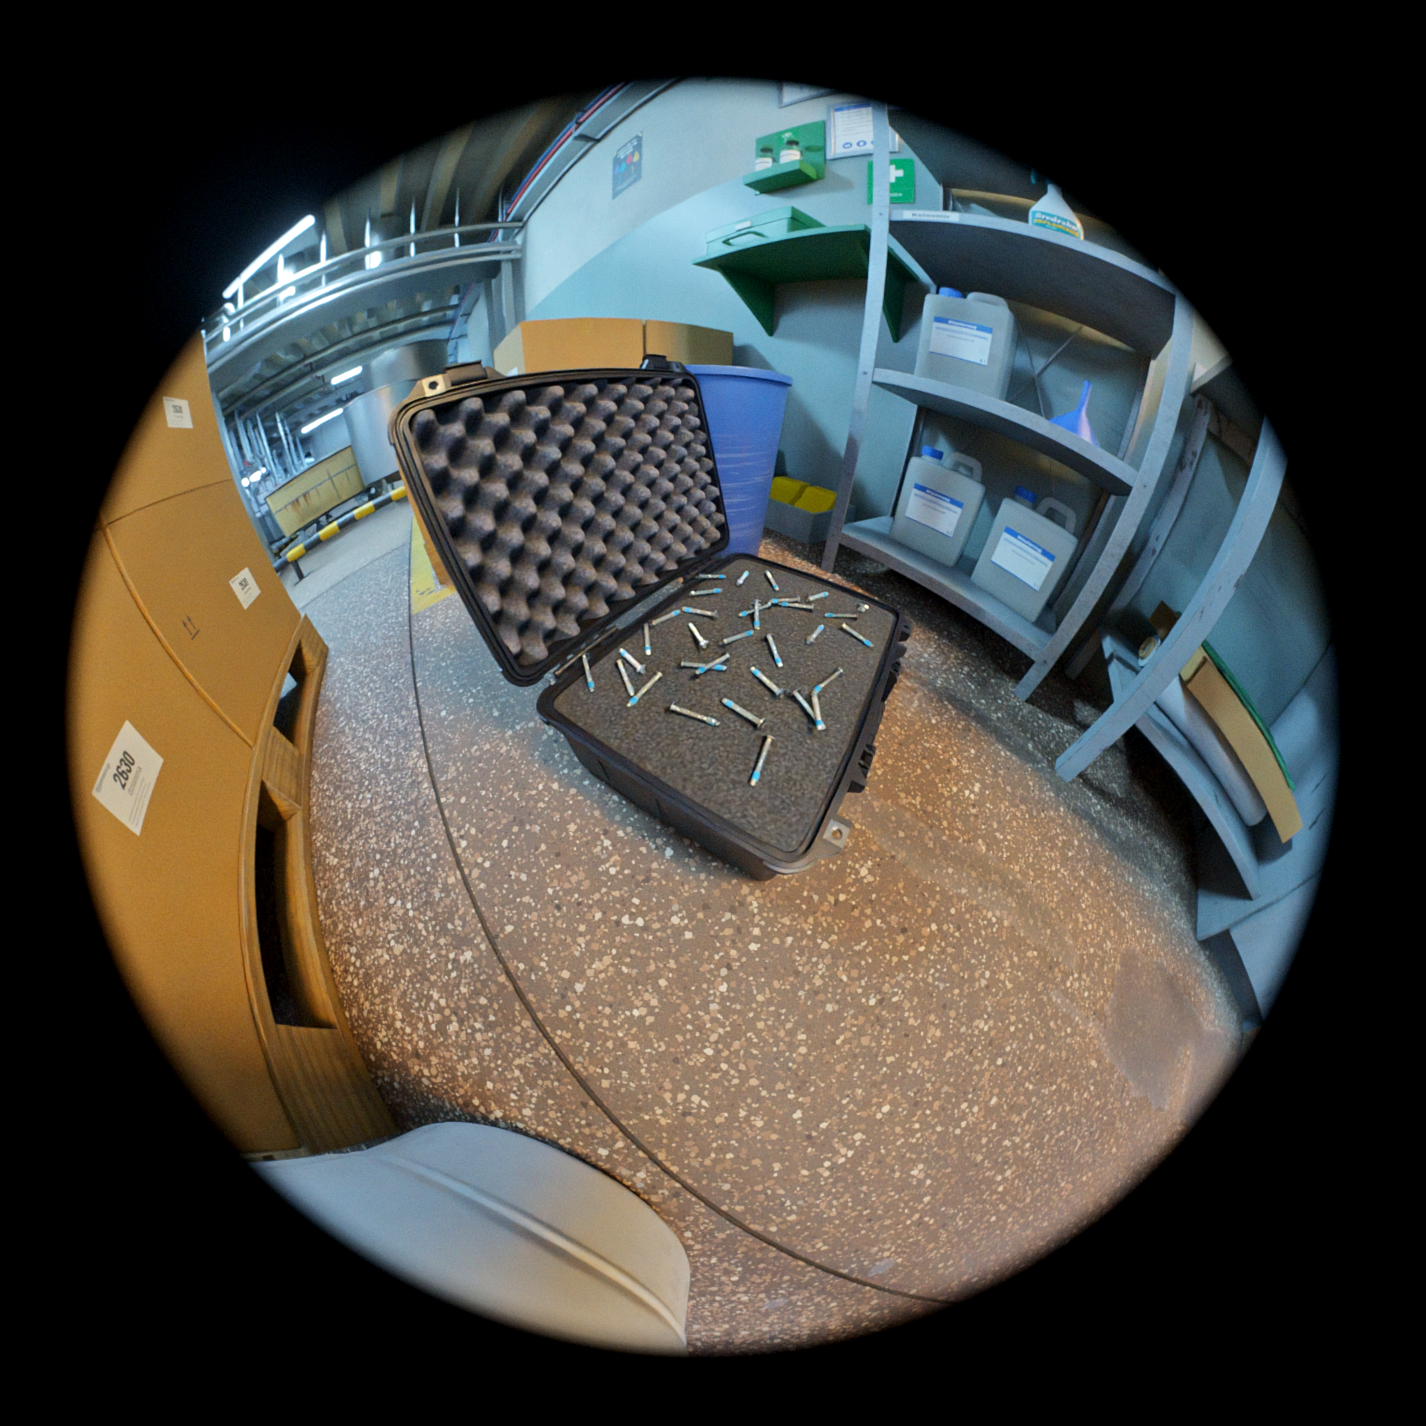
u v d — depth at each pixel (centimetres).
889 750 46.6
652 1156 15.4
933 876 34.3
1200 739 19.4
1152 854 28.2
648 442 36.5
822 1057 22.5
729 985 28.1
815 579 53.8
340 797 37.3
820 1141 15.9
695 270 64.6
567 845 37.2
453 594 76.4
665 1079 21.4
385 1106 11.4
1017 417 28.3
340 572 109.8
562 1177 10.2
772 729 33.6
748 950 30.4
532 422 25.0
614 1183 11.7
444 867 33.6
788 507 90.4
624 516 39.8
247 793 20.7
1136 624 41.5
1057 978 21.9
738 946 30.7
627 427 33.4
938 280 26.6
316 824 33.4
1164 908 20.4
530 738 46.9
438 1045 19.6
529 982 26.7
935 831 38.2
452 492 22.7
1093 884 28.8
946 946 28.6
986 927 29.1
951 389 33.8
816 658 40.6
